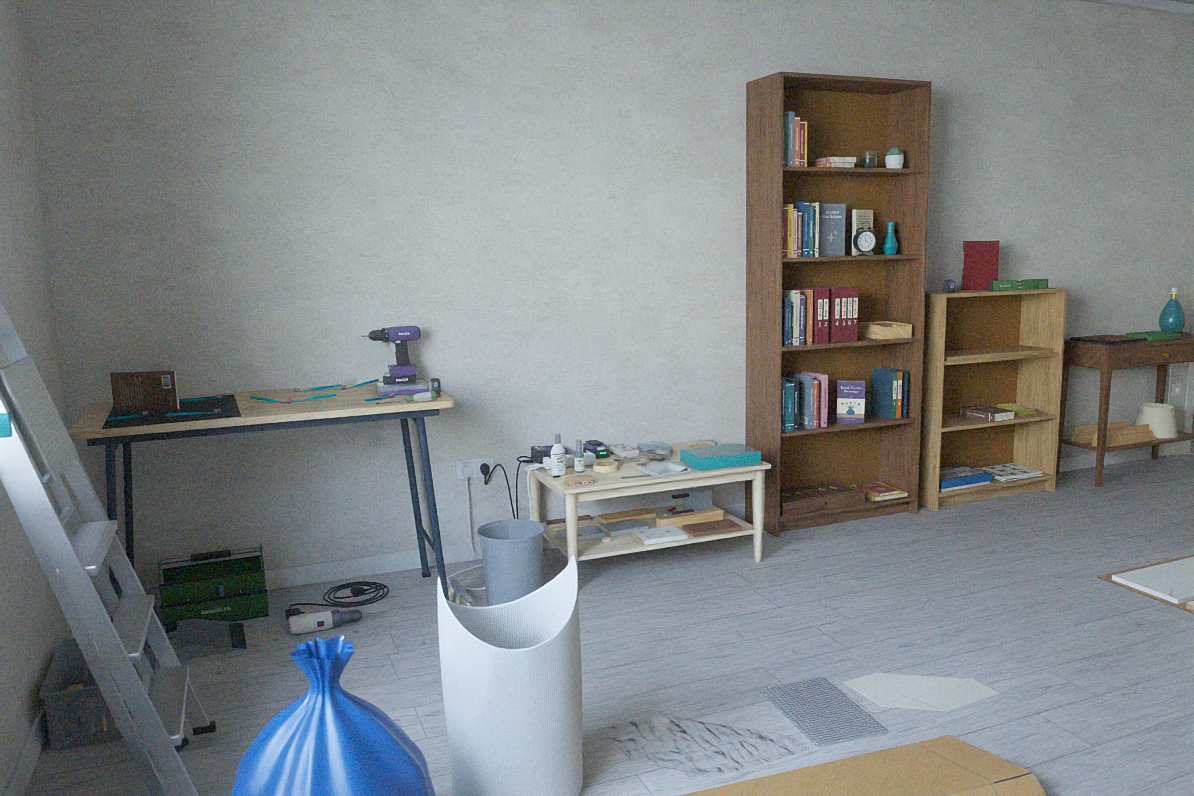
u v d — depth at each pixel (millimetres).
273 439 3534
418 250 3632
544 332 3878
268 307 3455
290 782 1662
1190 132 5138
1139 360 4766
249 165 3355
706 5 3928
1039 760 2290
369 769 1713
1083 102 4802
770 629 3134
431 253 3653
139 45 3162
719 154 4056
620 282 3972
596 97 3808
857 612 3257
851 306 4125
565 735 2118
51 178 3124
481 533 3396
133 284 3271
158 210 3265
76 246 3184
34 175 3036
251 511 3543
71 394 3248
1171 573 3474
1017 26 4565
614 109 3845
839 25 4184
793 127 3879
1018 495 4681
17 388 1908
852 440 4539
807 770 2266
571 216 3846
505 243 3758
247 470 3515
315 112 3412
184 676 2335
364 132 3488
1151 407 5185
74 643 2748
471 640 2009
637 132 3898
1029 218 4778
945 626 3117
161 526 3428
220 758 2387
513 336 3830
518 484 3937
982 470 4778
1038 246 4830
